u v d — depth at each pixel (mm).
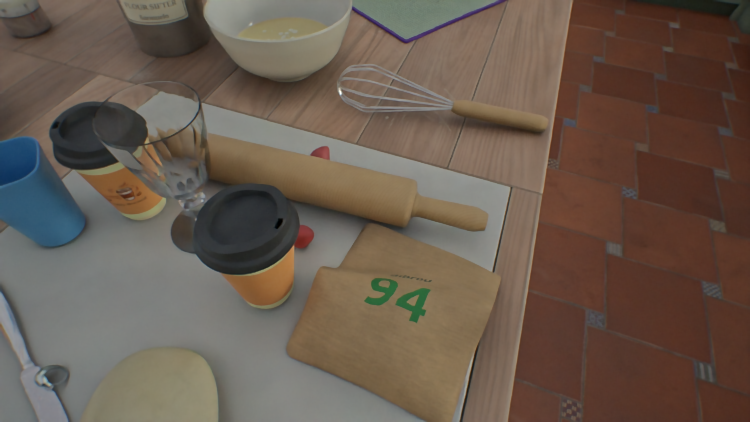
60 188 397
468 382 352
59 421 322
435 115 560
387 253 421
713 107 2038
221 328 372
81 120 383
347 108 569
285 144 523
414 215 424
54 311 382
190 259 417
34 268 410
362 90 594
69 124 377
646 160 1805
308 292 395
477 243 431
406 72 623
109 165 361
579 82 2163
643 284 1427
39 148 375
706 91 2119
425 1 758
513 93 591
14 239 431
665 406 1184
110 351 359
